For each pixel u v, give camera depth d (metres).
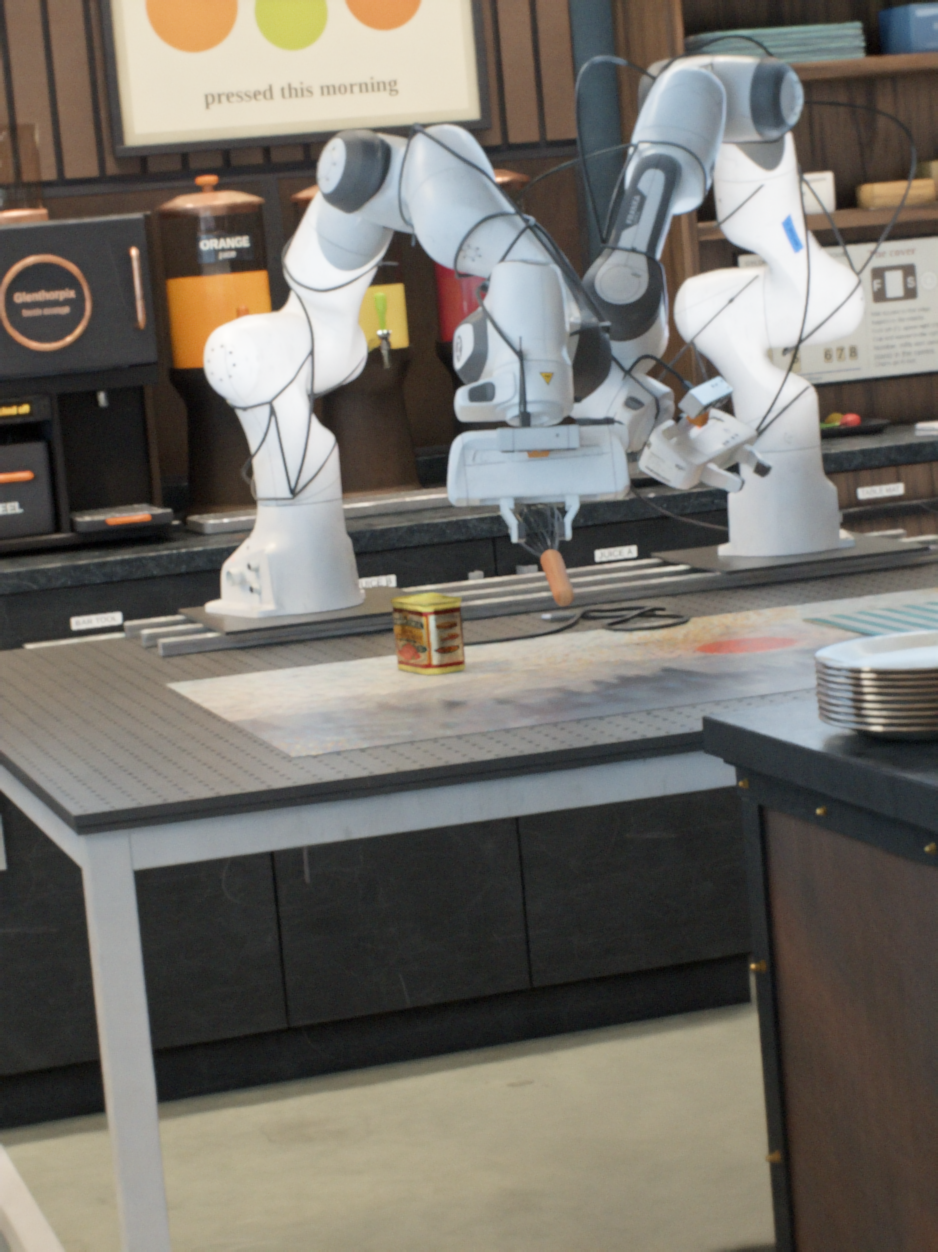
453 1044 5.416
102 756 3.347
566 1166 4.727
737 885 5.478
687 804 5.434
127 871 3.050
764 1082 3.079
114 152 5.680
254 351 4.113
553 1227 4.451
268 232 5.804
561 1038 5.452
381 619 4.170
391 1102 5.148
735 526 4.440
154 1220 3.091
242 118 5.747
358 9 5.795
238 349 4.114
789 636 3.789
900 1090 2.802
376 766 3.142
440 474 5.937
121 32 5.664
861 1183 2.906
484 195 3.825
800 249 4.333
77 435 5.344
